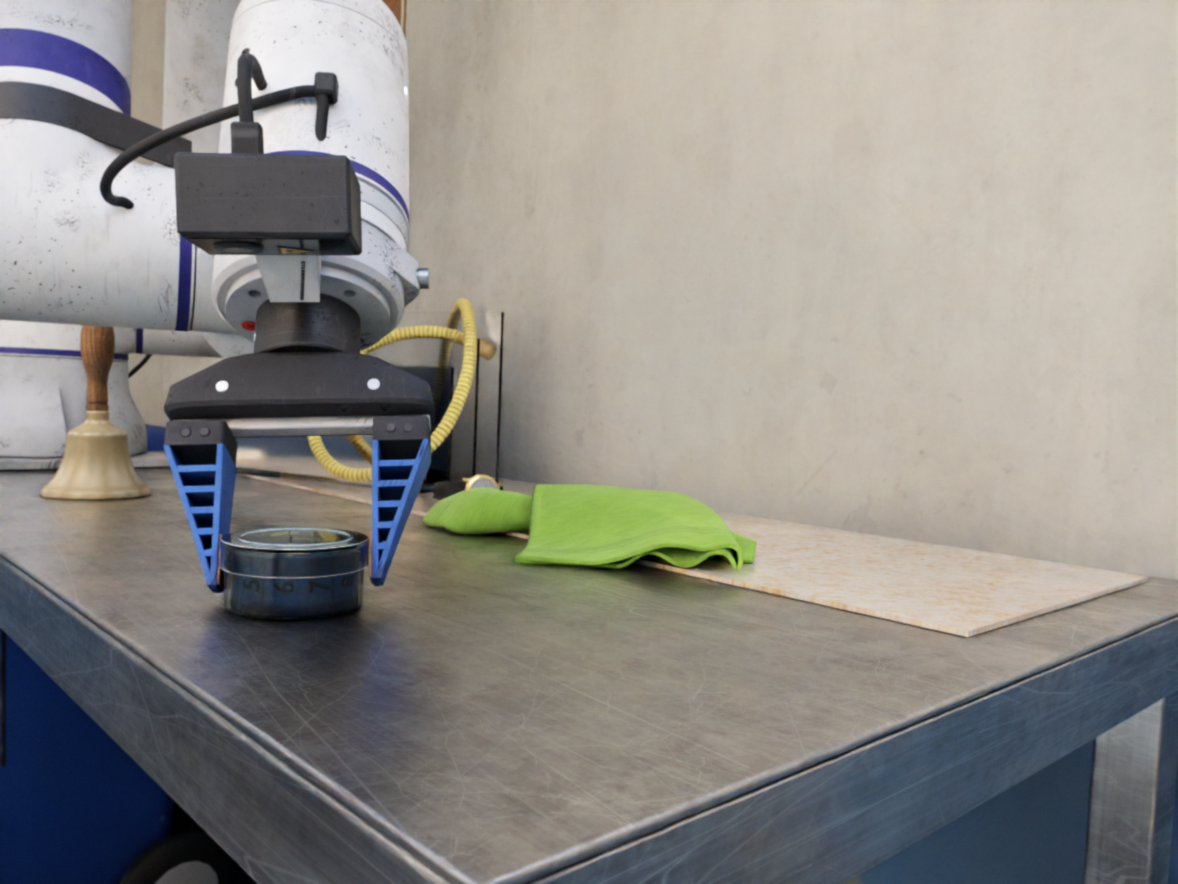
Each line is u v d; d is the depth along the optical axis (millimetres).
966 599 475
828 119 771
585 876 205
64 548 532
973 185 681
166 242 541
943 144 698
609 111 963
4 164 515
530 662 343
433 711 286
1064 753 393
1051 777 644
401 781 234
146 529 611
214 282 451
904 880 726
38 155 523
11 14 544
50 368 985
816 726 287
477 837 206
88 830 1473
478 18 1130
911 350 718
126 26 604
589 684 319
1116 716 433
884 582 512
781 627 413
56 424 977
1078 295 629
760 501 826
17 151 519
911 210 717
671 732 276
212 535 412
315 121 460
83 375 1006
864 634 406
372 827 219
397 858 208
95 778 1471
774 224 812
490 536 641
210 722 289
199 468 420
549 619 410
